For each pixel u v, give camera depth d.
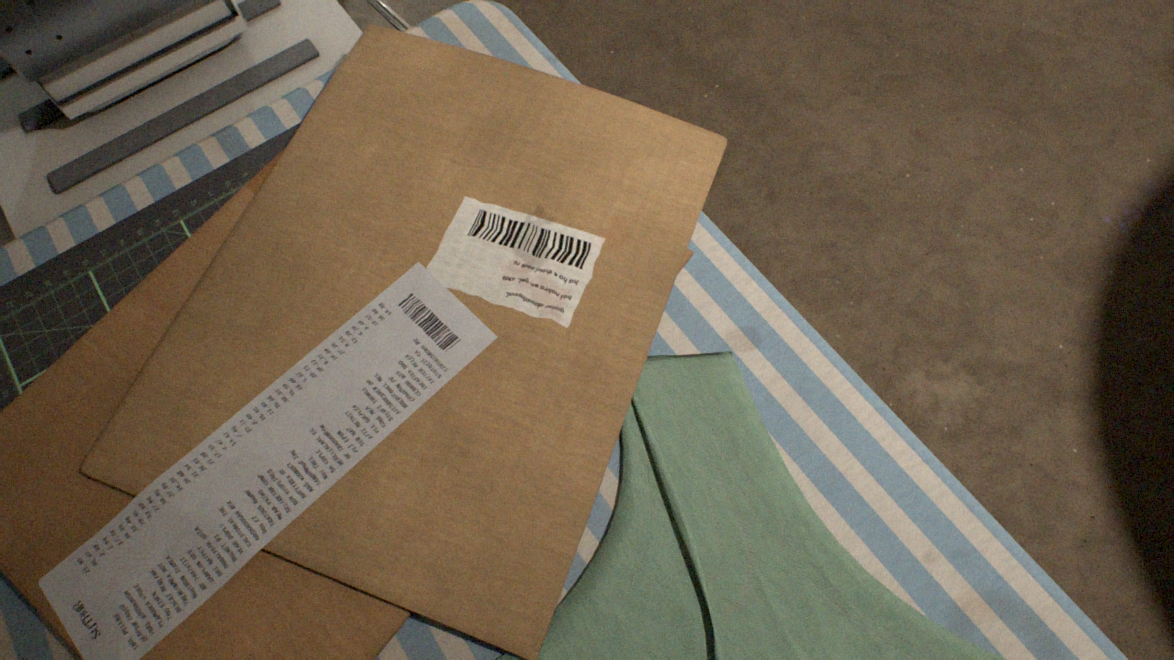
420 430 0.335
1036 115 1.469
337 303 0.363
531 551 0.314
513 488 0.324
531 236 0.373
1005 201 1.392
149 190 0.411
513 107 0.410
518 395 0.340
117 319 0.370
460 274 0.366
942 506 0.318
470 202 0.383
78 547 0.324
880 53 1.555
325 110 0.414
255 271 0.373
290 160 0.401
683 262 0.369
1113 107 1.466
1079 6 1.578
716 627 0.299
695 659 0.298
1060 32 1.551
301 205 0.388
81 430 0.347
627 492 0.326
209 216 0.398
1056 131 1.451
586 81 1.568
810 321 1.314
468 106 0.410
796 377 0.346
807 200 1.417
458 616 0.304
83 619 0.311
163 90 0.468
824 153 1.459
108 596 0.315
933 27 1.576
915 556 0.311
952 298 1.317
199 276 0.378
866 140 1.467
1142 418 1.212
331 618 0.307
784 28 1.598
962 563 0.309
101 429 0.346
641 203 0.382
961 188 1.409
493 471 0.327
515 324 0.353
